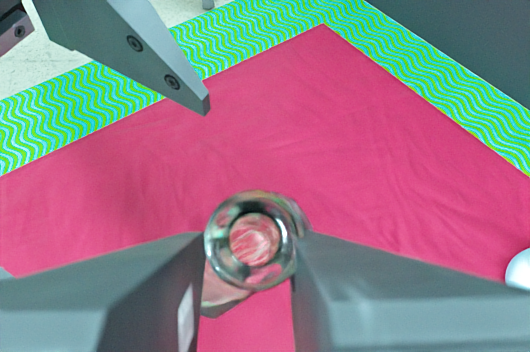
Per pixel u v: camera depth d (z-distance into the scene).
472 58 0.823
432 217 0.668
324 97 0.817
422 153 0.736
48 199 0.715
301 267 0.094
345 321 0.053
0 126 0.811
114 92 0.848
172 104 0.823
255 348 0.571
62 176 0.739
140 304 0.070
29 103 0.841
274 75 0.856
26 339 0.051
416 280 0.066
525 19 0.709
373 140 0.755
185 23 0.960
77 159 0.759
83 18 0.208
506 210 0.669
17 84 1.984
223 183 0.718
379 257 0.086
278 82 0.844
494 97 0.801
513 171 0.708
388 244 0.646
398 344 0.051
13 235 0.680
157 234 0.670
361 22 0.937
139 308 0.069
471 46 0.813
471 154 0.730
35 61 2.068
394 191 0.696
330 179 0.714
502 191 0.688
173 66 0.201
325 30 0.926
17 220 0.695
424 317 0.053
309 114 0.795
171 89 0.213
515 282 0.567
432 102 0.800
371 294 0.058
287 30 0.932
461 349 0.052
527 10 0.700
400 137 0.757
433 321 0.053
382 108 0.796
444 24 0.838
